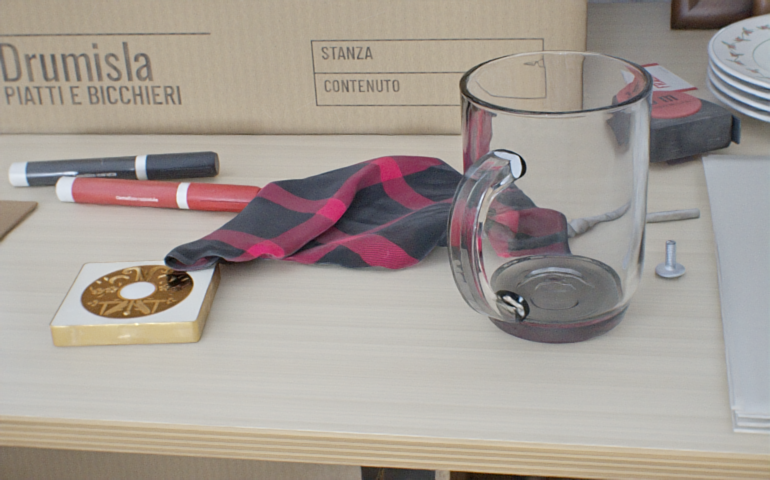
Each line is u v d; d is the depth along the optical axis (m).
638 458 0.524
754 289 0.614
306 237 0.693
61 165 0.805
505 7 0.816
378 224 0.726
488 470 0.539
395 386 0.576
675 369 0.577
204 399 0.573
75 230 0.749
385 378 0.582
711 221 0.718
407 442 0.540
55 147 0.877
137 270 0.669
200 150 0.859
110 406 0.572
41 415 0.568
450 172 0.791
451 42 0.831
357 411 0.558
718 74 0.850
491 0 0.816
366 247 0.681
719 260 0.649
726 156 0.769
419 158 0.794
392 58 0.841
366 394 0.571
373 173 0.759
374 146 0.850
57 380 0.594
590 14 1.116
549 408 0.553
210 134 0.886
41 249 0.727
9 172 0.807
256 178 0.809
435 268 0.681
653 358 0.587
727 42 0.890
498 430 0.540
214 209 0.756
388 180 0.770
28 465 1.171
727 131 0.791
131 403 0.573
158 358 0.609
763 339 0.571
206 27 0.849
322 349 0.609
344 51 0.844
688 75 0.952
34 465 1.170
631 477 0.529
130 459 1.145
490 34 0.826
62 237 0.741
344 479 1.108
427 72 0.842
